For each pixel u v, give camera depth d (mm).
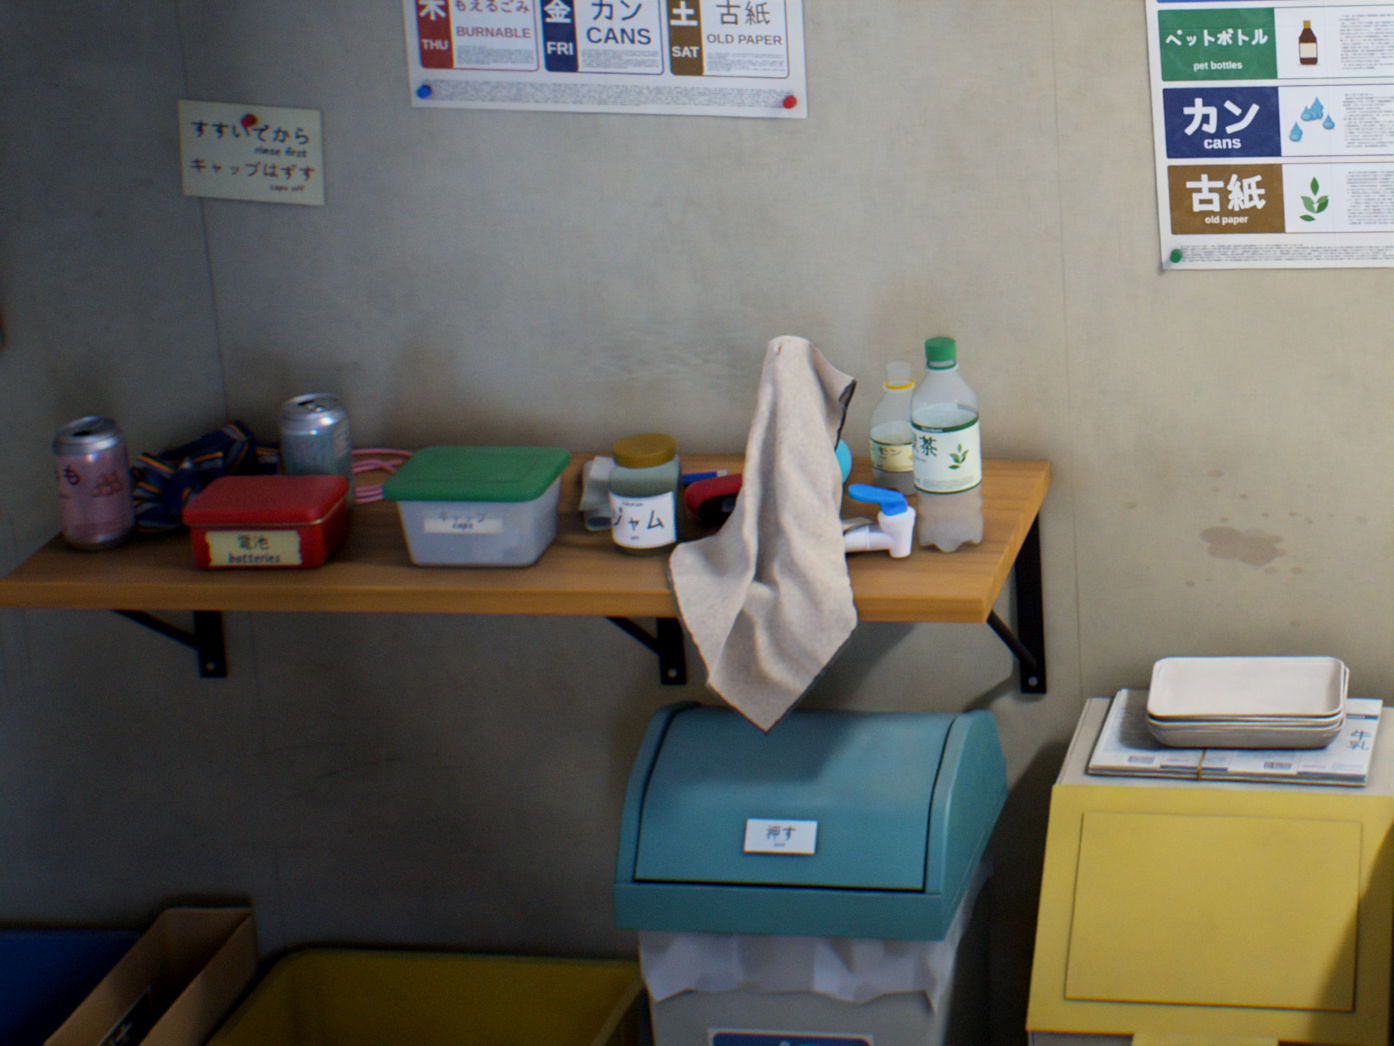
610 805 3478
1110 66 3168
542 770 3476
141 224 3349
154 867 3568
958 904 3131
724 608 2977
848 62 3202
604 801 3478
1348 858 3067
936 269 3254
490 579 3045
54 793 3556
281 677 3482
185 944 3525
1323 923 3037
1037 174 3210
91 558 3133
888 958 3102
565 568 3064
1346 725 3230
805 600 2985
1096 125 3188
